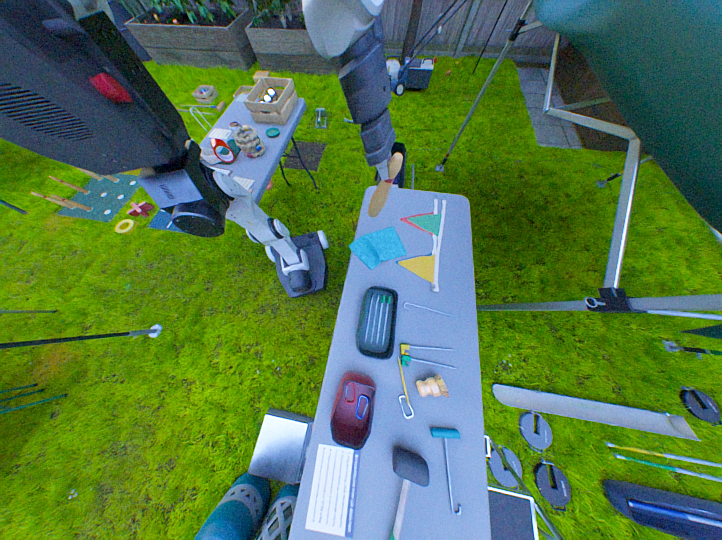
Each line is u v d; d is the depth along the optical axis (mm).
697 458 965
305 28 2291
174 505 939
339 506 425
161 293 1393
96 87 235
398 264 659
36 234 1604
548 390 1103
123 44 278
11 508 956
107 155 296
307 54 2359
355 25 193
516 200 1637
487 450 842
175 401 1117
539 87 2357
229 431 1055
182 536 904
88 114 241
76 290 1413
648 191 1656
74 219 1653
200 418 1079
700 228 1495
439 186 1745
